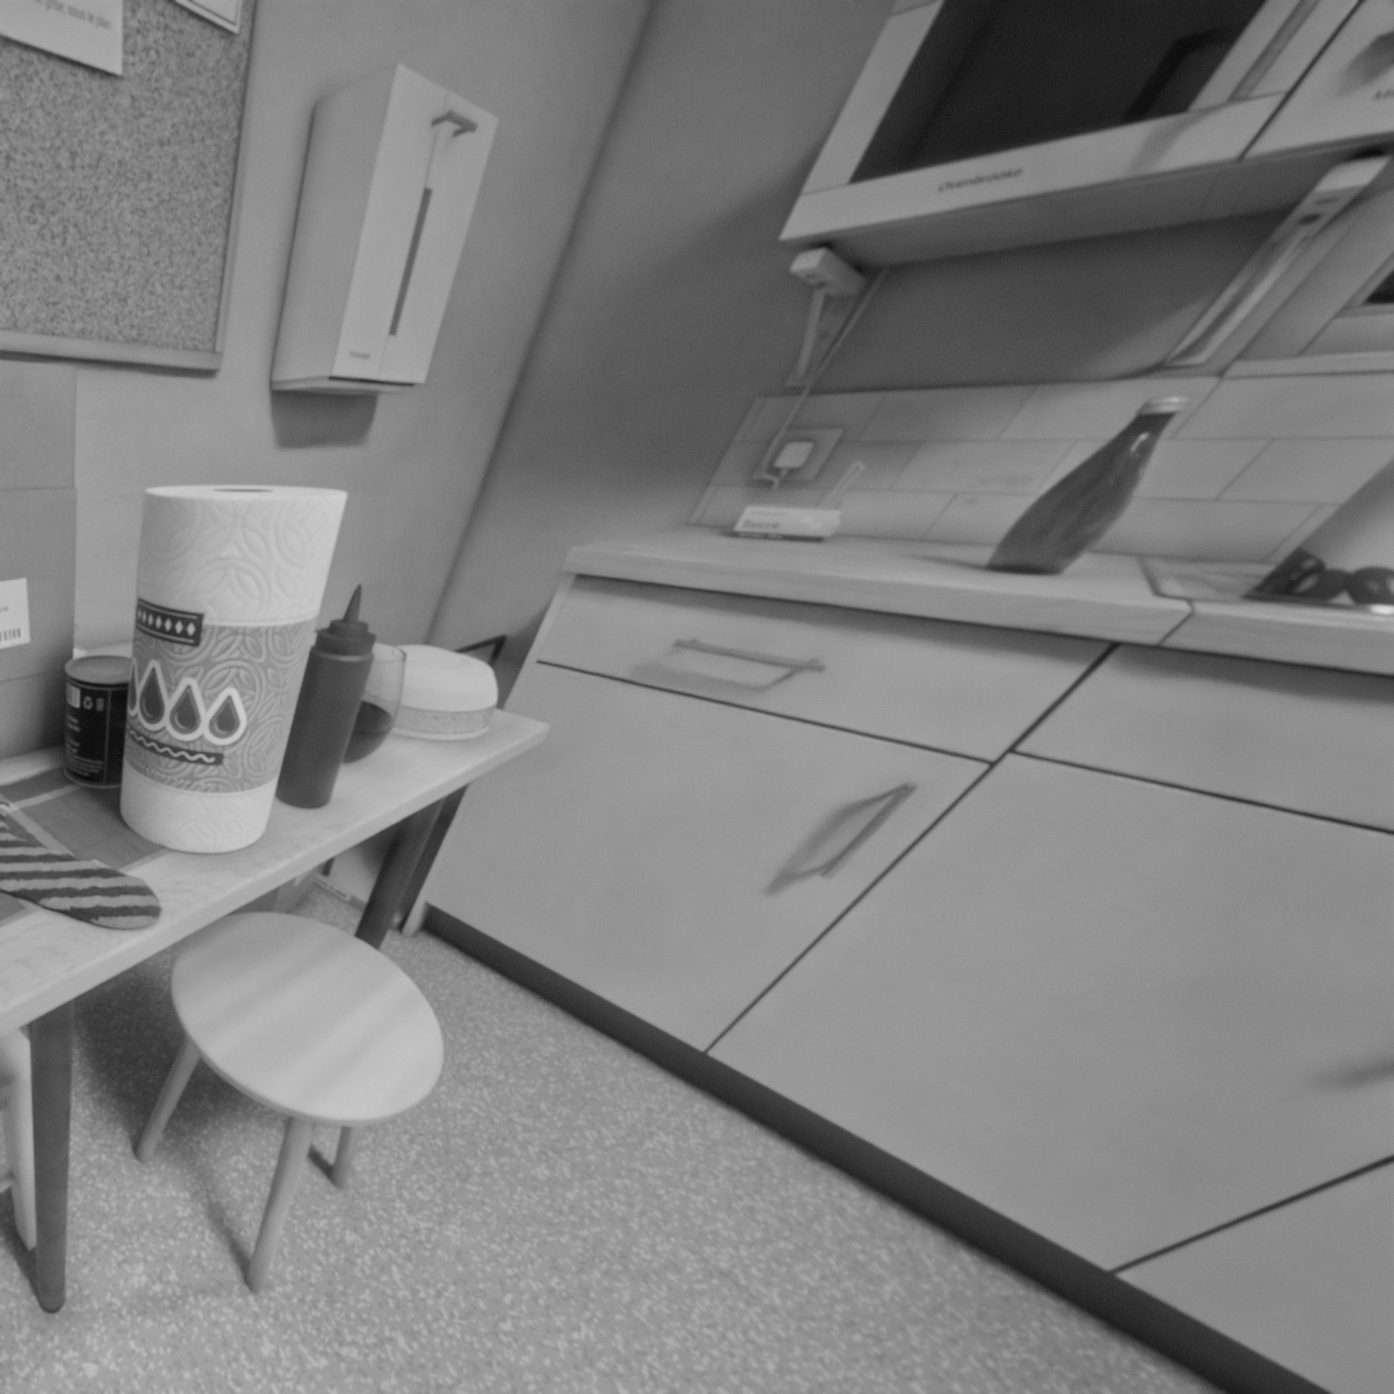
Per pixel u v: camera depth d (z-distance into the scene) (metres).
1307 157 0.613
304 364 0.948
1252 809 0.608
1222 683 0.602
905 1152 0.881
